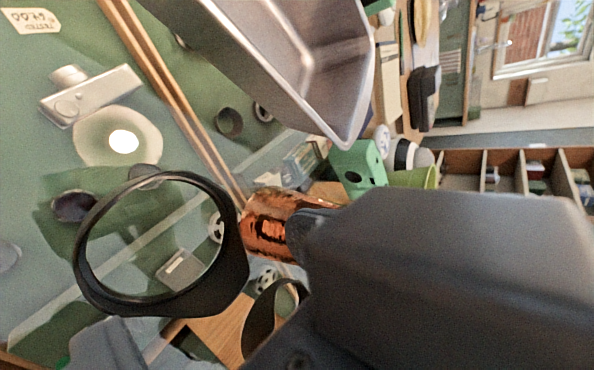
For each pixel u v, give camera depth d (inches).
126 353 2.02
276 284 9.27
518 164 72.50
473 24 95.33
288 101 6.63
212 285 6.64
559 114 101.26
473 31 99.55
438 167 79.91
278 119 8.54
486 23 107.28
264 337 7.56
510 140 97.50
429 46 29.48
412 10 21.47
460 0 92.43
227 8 6.82
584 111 97.20
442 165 83.98
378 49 15.83
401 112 20.52
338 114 8.97
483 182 65.88
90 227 3.86
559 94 108.94
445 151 85.91
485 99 125.27
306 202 7.32
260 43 7.92
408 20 20.93
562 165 62.72
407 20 20.99
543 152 69.92
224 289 6.43
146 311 5.48
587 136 84.48
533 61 110.55
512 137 98.79
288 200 7.60
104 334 2.24
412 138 26.95
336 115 9.00
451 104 116.85
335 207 6.88
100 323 2.41
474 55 116.53
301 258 5.04
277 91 6.29
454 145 108.32
